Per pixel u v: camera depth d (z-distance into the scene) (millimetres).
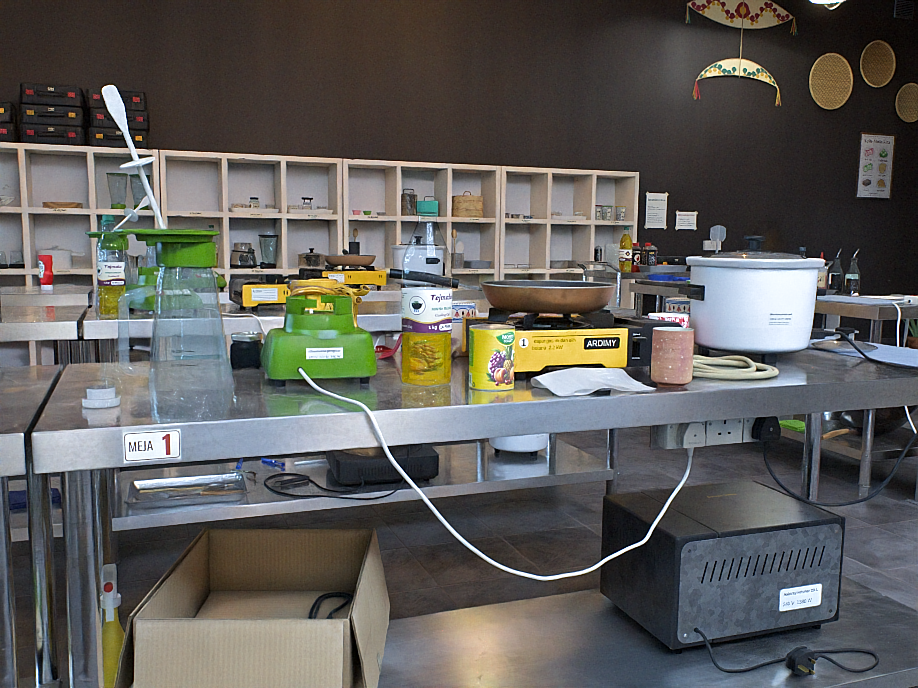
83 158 5801
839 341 1948
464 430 1259
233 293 2926
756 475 3837
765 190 7873
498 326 1410
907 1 8167
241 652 1280
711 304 1742
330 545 1685
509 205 6966
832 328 8080
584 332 1497
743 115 7681
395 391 1362
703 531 1725
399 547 2885
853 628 1879
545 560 2784
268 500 2735
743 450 4296
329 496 2774
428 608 2412
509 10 6764
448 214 6453
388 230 6526
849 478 3809
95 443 1078
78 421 1116
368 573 1498
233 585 1694
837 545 1829
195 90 6009
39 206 5743
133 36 5826
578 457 3326
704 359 1702
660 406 1378
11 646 1105
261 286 2788
